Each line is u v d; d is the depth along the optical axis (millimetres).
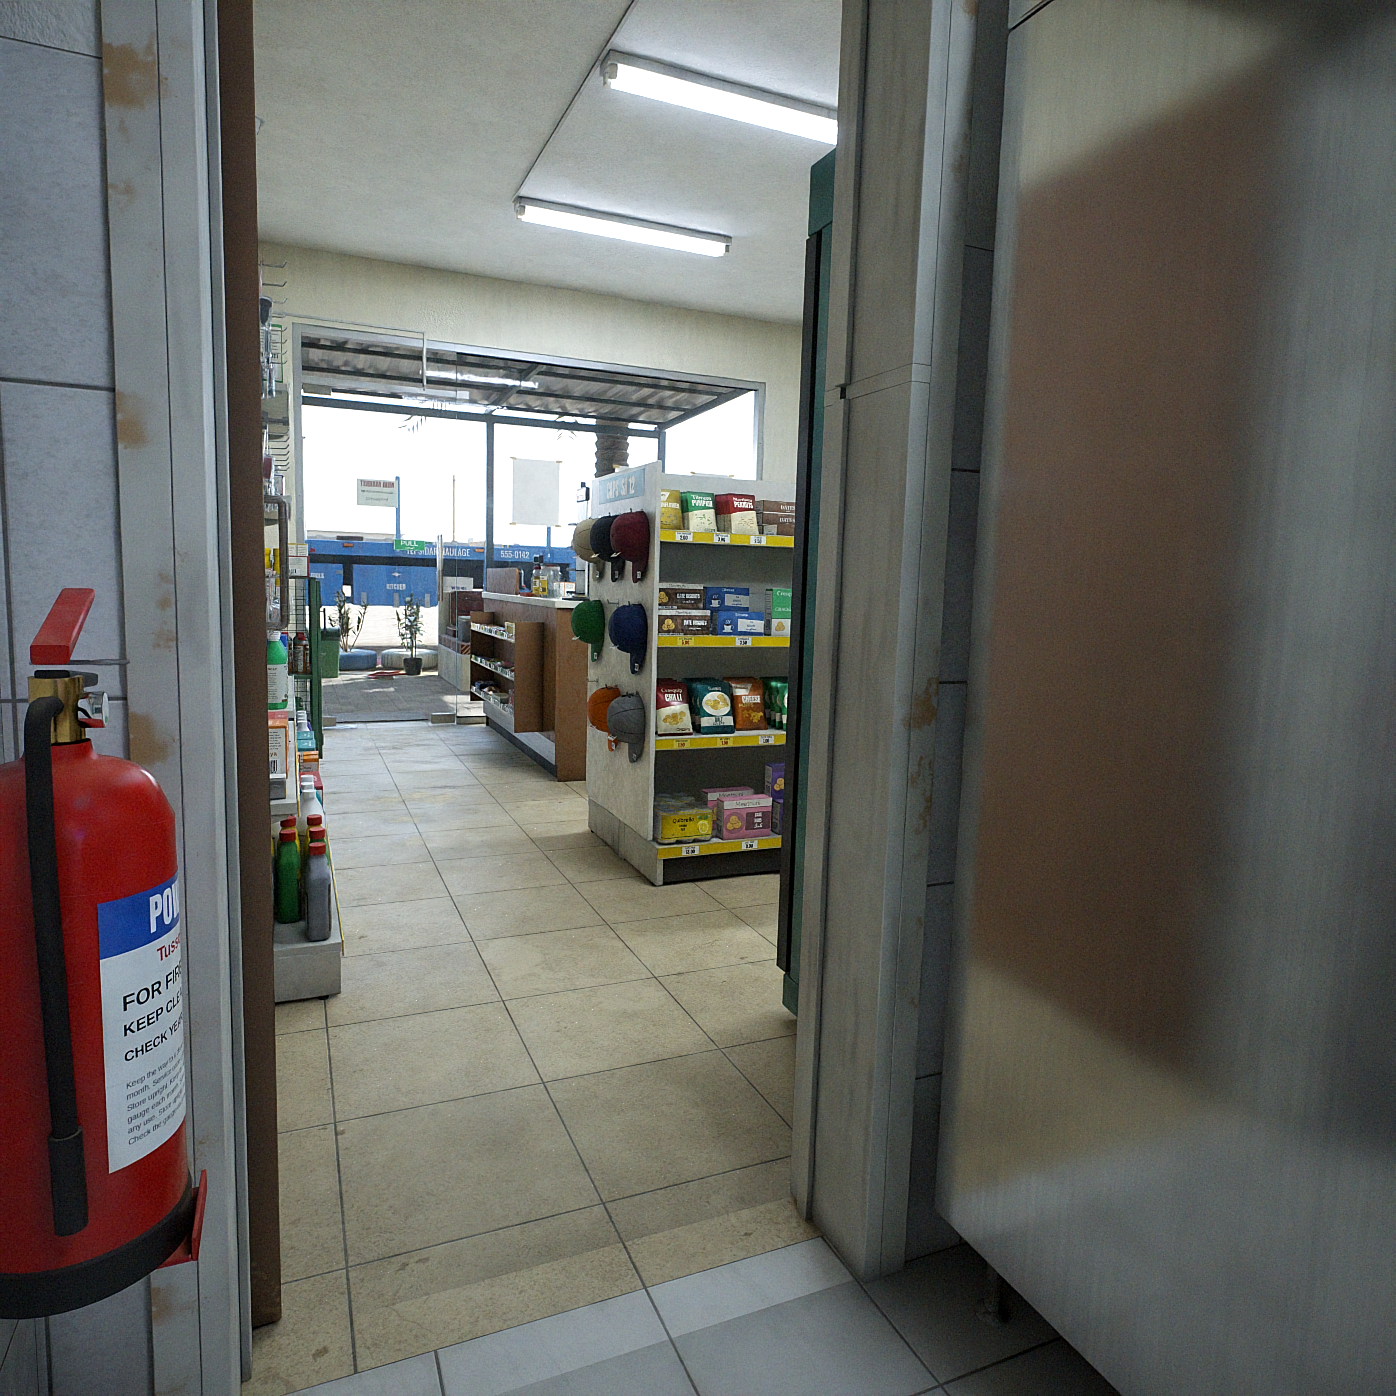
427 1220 1495
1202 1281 954
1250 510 892
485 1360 1231
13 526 876
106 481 902
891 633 1293
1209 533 932
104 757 696
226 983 1066
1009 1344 1283
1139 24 997
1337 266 814
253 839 1193
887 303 1288
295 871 2349
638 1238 1468
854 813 1386
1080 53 1071
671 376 6766
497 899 2987
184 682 938
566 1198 1558
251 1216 1245
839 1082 1438
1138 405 1007
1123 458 1026
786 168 4423
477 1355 1239
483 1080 1914
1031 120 1143
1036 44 1133
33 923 626
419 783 4603
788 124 3882
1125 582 1027
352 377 8685
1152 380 990
